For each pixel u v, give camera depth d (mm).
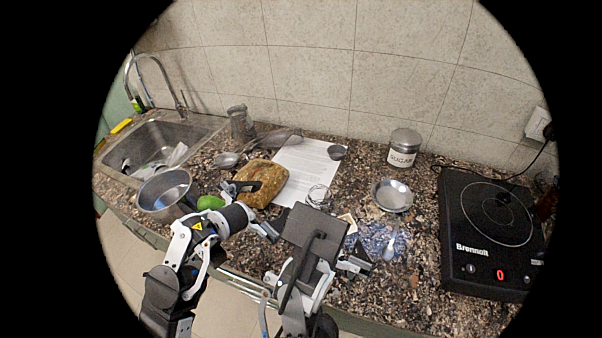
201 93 894
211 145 793
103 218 1536
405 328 373
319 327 245
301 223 222
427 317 384
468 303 396
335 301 413
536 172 639
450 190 541
